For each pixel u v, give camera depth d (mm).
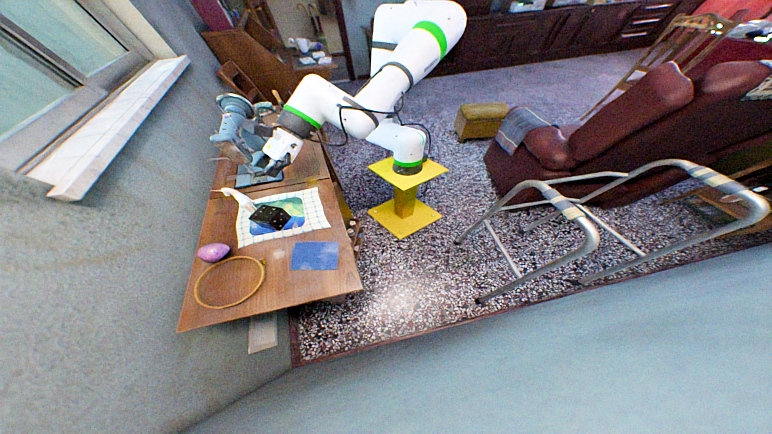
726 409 175
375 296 1187
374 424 290
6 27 501
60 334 348
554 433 195
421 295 1178
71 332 361
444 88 2957
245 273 553
